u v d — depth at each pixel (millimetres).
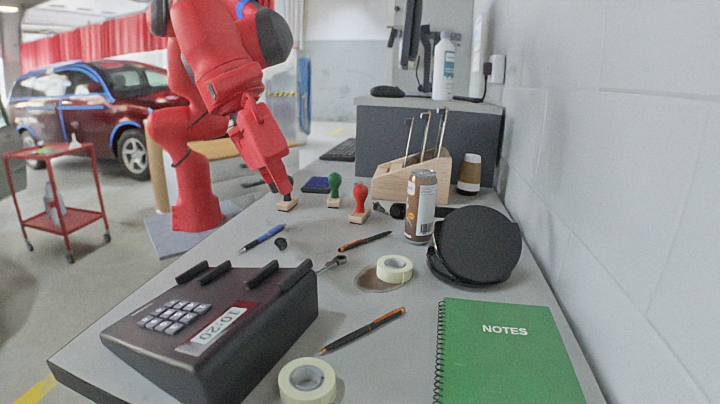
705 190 197
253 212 739
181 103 3926
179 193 984
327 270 524
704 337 176
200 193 988
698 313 188
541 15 600
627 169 313
